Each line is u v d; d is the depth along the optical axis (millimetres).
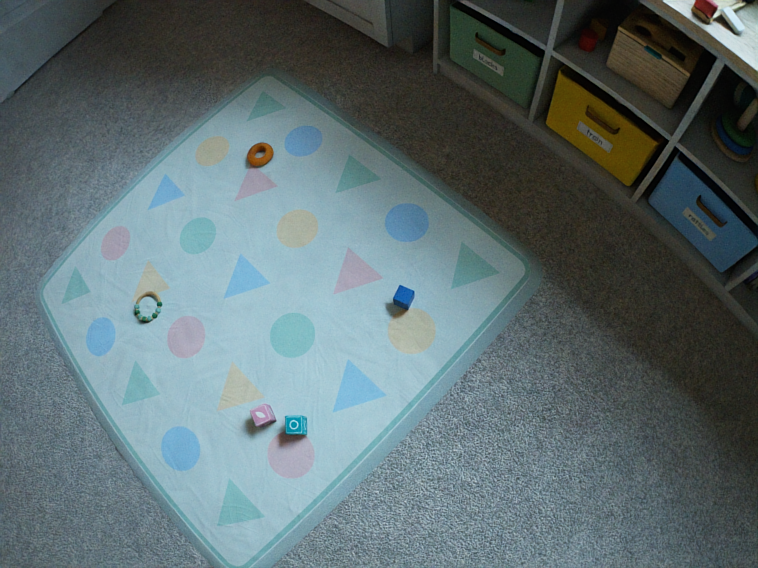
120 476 979
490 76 1208
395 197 1193
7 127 1466
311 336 1078
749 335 1014
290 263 1145
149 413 1027
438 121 1282
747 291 991
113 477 977
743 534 832
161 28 1551
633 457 942
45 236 1239
